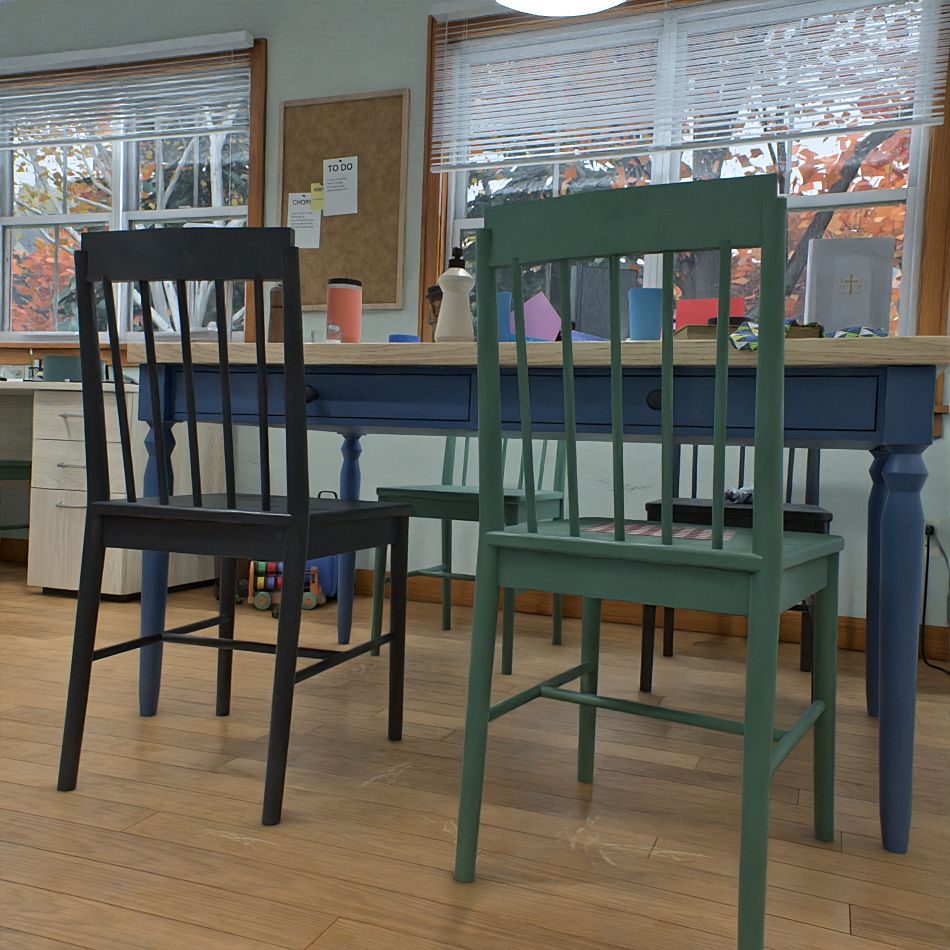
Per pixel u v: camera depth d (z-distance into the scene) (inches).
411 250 137.49
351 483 104.25
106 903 45.80
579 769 64.12
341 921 44.44
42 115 160.39
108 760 65.33
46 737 70.03
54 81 158.85
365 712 78.48
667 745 73.02
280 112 144.78
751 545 47.21
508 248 47.43
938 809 62.95
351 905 45.95
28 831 53.76
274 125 146.19
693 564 44.14
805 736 77.47
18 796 58.79
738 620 119.63
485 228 48.29
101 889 47.13
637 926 45.13
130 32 156.18
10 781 61.26
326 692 84.37
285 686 55.50
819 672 56.24
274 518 56.45
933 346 53.55
